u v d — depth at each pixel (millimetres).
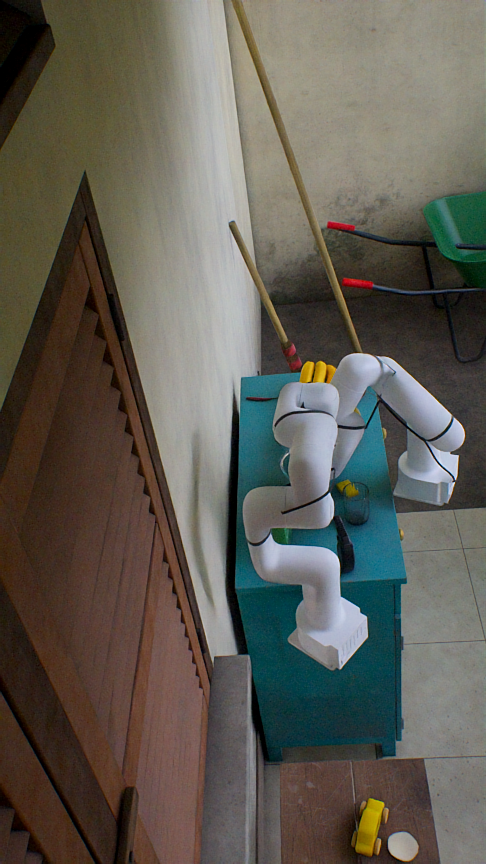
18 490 743
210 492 1937
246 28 2783
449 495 2162
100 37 1197
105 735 961
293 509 1566
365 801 2025
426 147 3958
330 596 1768
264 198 4129
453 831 2416
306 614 1843
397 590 2072
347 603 1885
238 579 2066
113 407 1125
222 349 2438
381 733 2508
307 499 1548
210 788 1589
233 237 3127
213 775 1607
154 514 1322
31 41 894
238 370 2895
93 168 1090
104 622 1015
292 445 1604
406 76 3748
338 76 3749
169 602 1393
